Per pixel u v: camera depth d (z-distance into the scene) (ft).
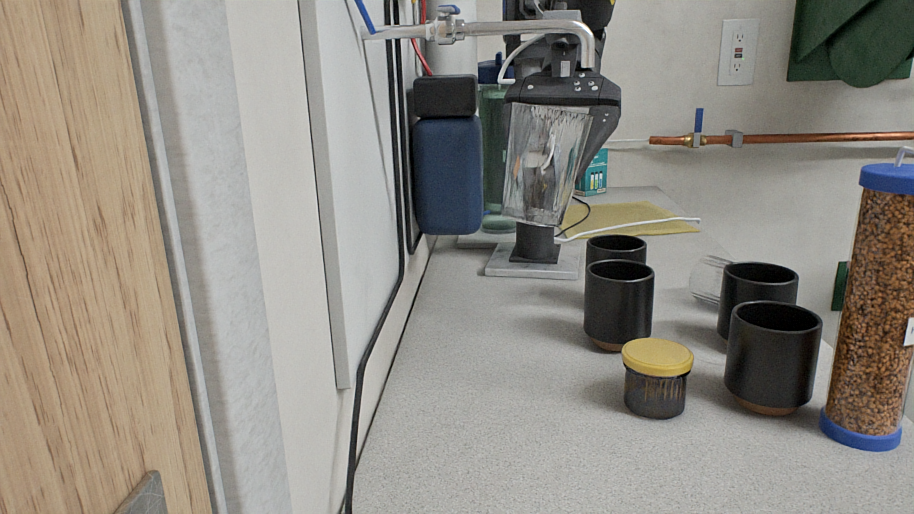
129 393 0.808
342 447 1.824
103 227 0.758
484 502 1.746
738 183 5.438
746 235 5.572
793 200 5.449
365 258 1.927
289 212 1.390
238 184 1.014
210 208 0.936
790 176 5.389
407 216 2.668
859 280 1.822
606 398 2.235
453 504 1.743
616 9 5.086
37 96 0.652
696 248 3.799
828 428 1.976
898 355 1.817
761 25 5.044
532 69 3.450
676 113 5.299
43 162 0.660
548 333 2.751
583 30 1.833
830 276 5.630
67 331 0.694
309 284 1.528
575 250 3.691
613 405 2.191
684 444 1.967
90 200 0.734
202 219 0.920
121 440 0.790
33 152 0.646
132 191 0.817
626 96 5.286
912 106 5.147
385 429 2.097
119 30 0.792
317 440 1.584
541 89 2.215
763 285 2.357
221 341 0.979
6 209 0.611
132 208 0.817
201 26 0.897
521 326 2.829
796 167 5.362
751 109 5.245
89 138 0.733
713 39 5.102
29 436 0.638
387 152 2.298
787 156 5.340
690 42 5.121
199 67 0.897
